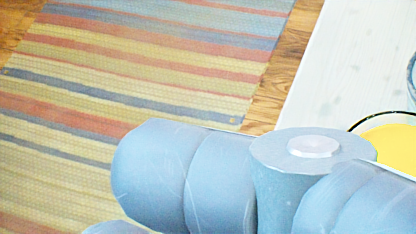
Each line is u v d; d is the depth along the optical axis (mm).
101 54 1863
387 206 81
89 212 1596
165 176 100
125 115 1733
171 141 102
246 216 95
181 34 1848
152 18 1901
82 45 1895
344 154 94
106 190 1621
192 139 101
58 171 1677
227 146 99
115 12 1942
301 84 690
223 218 96
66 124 1753
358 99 668
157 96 1747
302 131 101
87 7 1975
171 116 1705
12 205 1646
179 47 1824
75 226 1582
